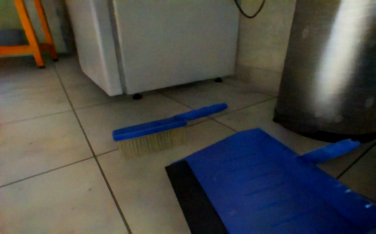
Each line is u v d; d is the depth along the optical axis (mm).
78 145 467
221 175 359
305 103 461
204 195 313
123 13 593
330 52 395
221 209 292
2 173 379
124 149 405
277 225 266
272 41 793
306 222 270
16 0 1196
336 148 338
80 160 413
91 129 540
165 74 749
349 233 256
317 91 434
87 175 371
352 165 383
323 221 271
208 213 284
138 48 656
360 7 348
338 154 338
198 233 261
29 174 375
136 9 610
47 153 438
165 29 685
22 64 1567
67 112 652
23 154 436
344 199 274
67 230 269
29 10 1938
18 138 501
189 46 763
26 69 1368
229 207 295
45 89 906
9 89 914
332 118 435
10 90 899
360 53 371
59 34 2133
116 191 333
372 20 347
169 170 379
